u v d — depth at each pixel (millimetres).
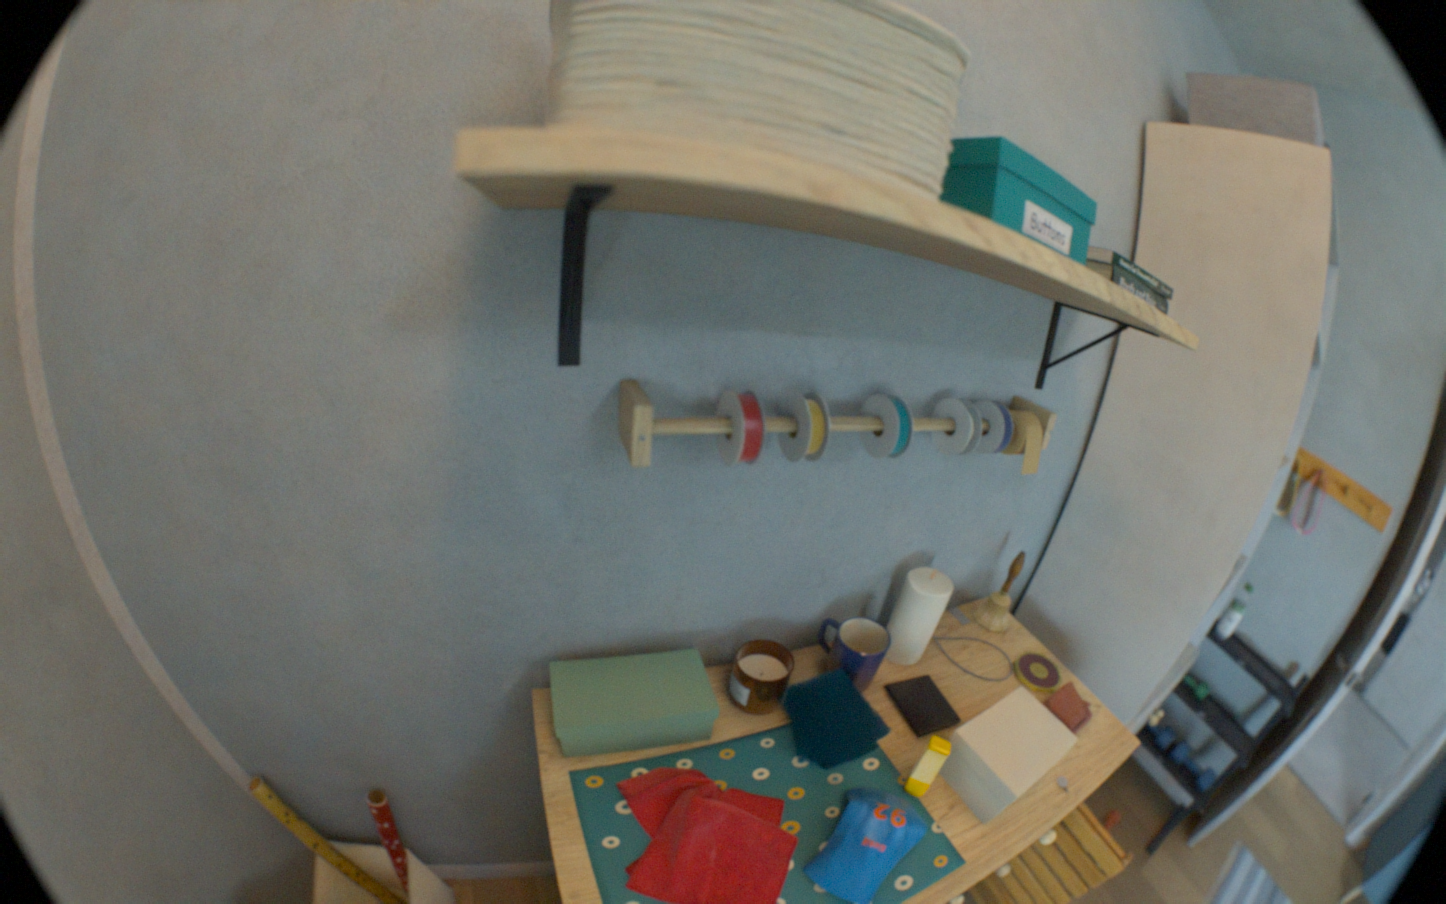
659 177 199
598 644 629
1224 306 478
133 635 325
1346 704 979
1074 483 878
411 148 308
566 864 385
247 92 198
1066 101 468
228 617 412
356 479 423
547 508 516
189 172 204
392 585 489
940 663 723
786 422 488
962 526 779
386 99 274
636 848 418
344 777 601
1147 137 518
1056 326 648
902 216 244
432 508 469
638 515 558
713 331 489
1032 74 436
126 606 321
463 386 428
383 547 466
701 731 559
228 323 297
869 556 724
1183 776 888
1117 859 510
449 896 783
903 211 242
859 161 249
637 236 421
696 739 565
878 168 255
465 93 301
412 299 373
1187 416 586
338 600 469
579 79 194
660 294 454
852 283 513
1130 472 714
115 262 188
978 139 304
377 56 246
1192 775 878
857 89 223
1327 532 651
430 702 584
